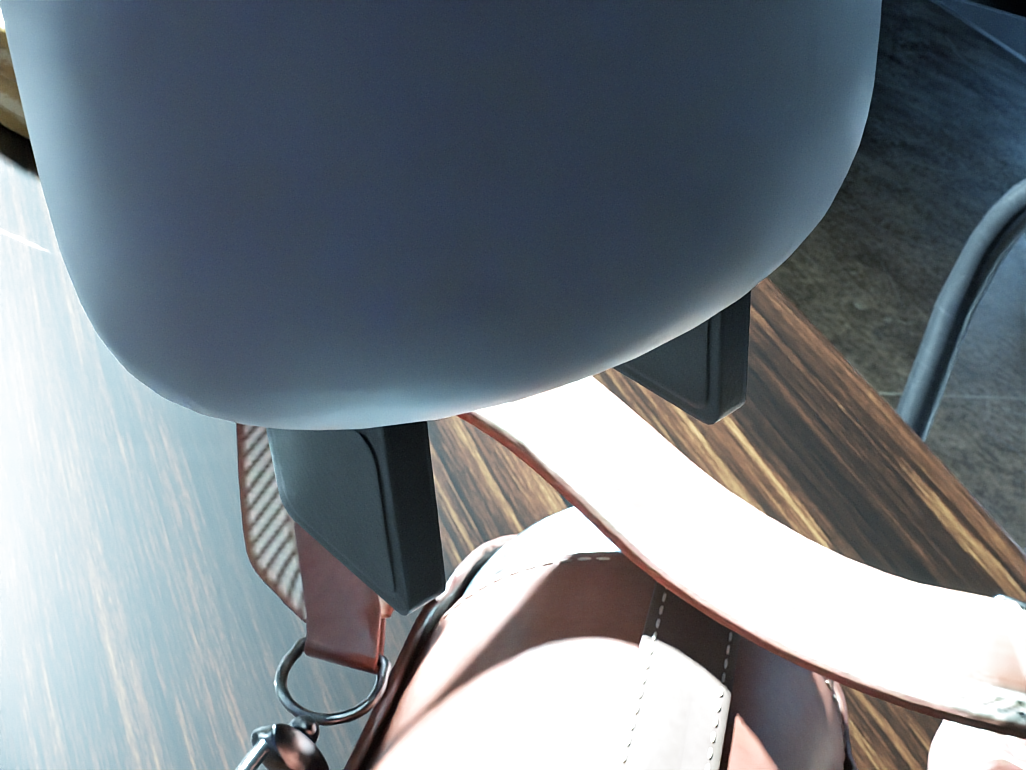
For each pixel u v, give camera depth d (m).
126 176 0.085
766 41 0.091
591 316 0.095
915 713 0.356
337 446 0.115
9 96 0.486
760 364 0.503
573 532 0.255
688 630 0.221
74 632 0.298
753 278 0.106
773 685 0.222
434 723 0.213
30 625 0.295
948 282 0.842
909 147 4.218
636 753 0.194
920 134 4.393
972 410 2.734
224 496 0.354
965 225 3.731
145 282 0.090
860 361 2.772
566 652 0.217
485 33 0.080
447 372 0.094
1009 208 0.801
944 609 0.221
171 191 0.084
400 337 0.091
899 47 5.452
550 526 0.262
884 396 2.669
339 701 0.304
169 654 0.301
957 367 2.892
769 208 0.101
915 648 0.211
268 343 0.091
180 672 0.297
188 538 0.336
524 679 0.213
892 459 0.471
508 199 0.086
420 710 0.221
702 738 0.200
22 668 0.284
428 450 0.111
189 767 0.276
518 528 0.378
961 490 0.466
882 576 0.230
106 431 0.362
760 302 0.549
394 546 0.115
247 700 0.296
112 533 0.329
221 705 0.293
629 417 0.248
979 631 0.216
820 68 0.098
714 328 0.131
